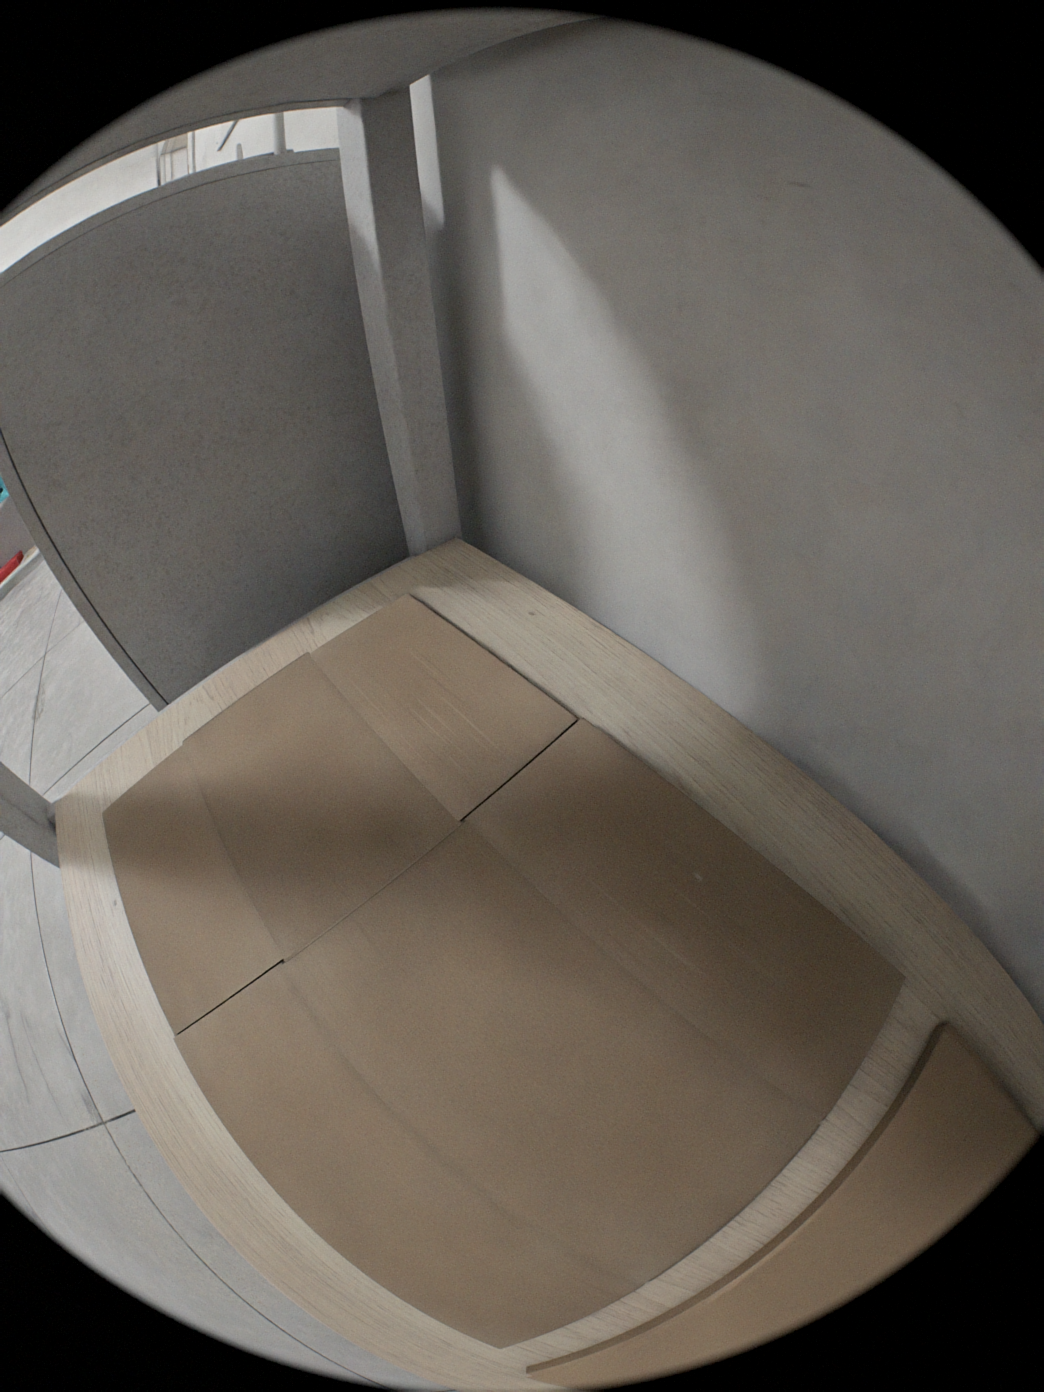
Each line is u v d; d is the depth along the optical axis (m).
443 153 0.157
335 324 0.324
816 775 0.319
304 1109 0.149
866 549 0.194
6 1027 0.212
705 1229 0.082
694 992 0.184
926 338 0.081
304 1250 0.081
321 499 0.460
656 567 0.352
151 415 0.264
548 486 0.393
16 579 1.247
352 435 0.432
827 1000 0.162
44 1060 0.210
